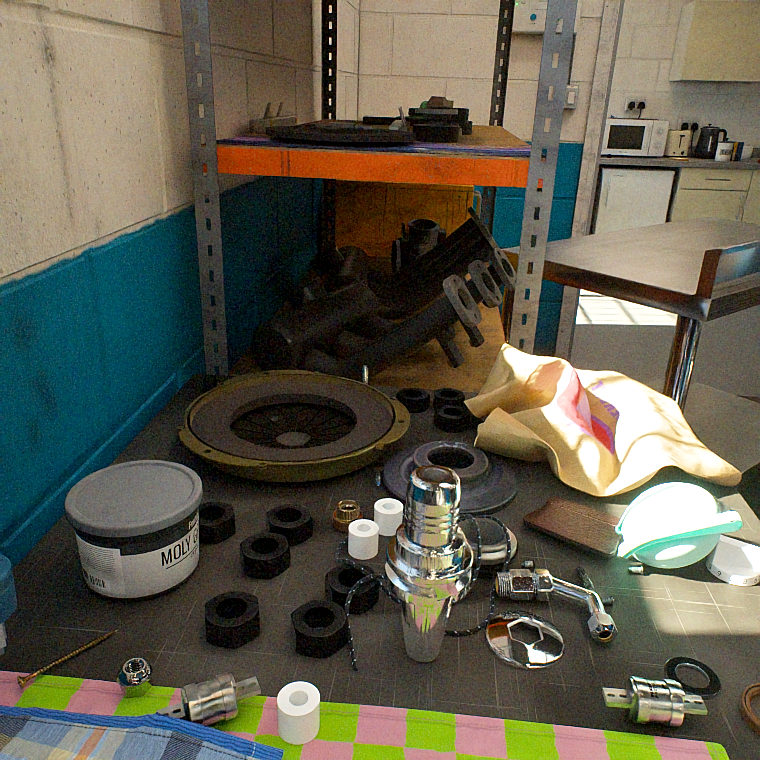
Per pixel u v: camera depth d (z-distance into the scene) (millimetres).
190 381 1019
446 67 2847
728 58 5038
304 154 968
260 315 1541
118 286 852
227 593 567
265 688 505
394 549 508
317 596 597
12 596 512
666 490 659
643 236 2343
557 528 682
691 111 5458
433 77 2868
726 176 5070
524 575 595
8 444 653
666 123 5122
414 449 822
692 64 5071
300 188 1882
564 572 639
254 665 524
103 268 811
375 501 738
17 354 657
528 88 2848
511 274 1259
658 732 483
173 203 1007
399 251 1883
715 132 5256
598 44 2759
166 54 954
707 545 623
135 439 848
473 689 511
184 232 1056
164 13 939
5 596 503
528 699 504
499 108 1939
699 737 481
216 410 864
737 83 5361
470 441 873
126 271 871
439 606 503
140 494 595
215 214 1008
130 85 853
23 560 630
